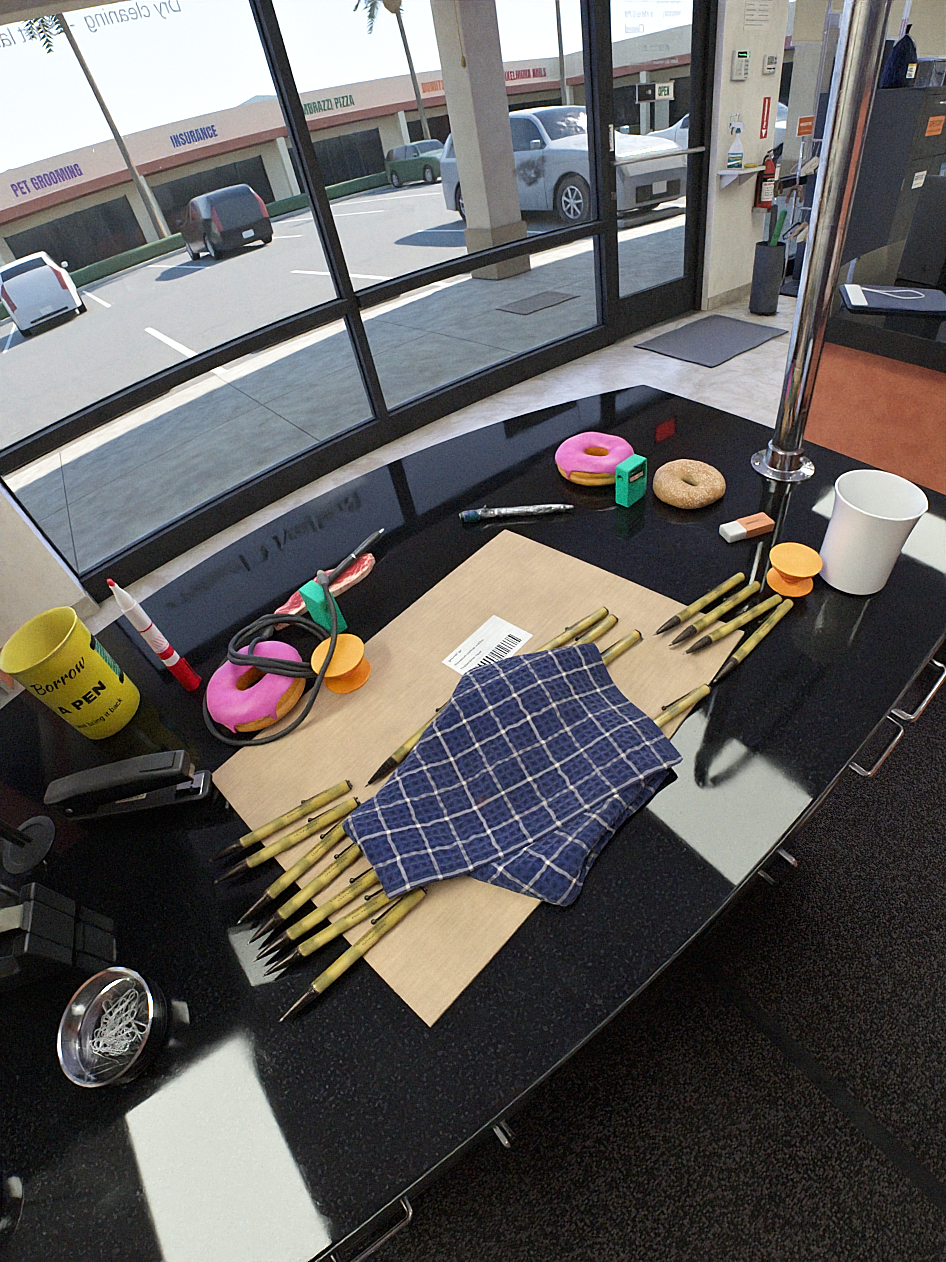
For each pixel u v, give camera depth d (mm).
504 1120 702
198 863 429
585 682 470
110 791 441
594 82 2327
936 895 1034
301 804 441
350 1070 312
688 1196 792
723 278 3583
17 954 341
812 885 1113
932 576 501
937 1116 786
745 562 559
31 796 505
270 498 2635
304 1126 292
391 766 455
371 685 526
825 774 390
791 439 621
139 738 535
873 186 3174
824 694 437
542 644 525
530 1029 314
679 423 777
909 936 995
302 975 358
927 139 2939
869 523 441
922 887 1052
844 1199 742
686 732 440
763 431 732
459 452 812
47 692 475
